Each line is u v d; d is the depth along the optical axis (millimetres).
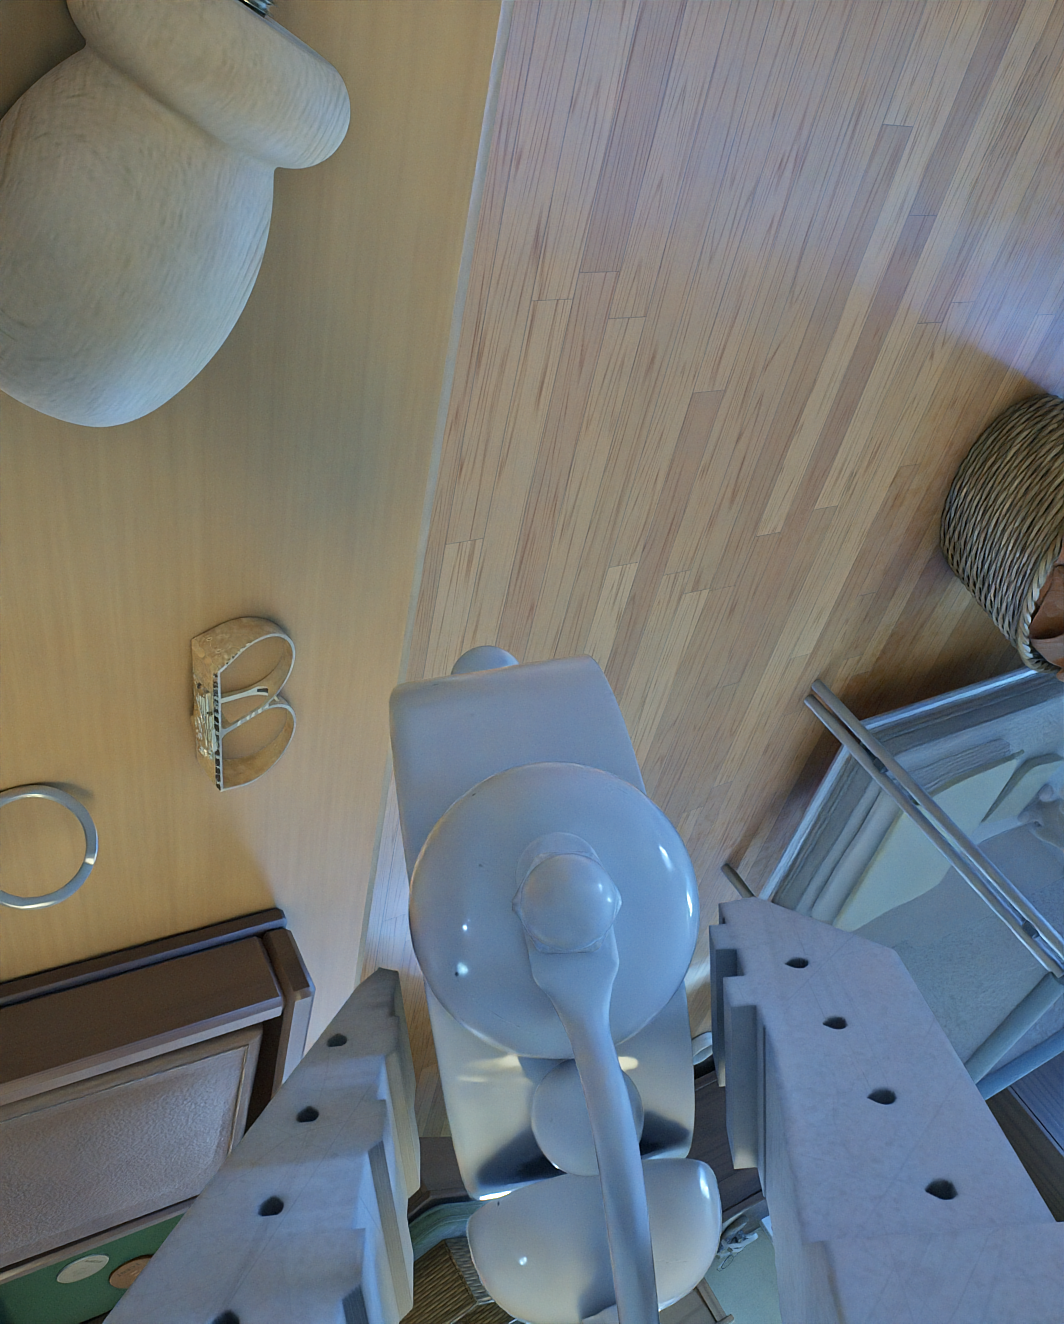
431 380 198
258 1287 68
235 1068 281
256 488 194
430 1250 2167
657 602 1715
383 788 276
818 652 2088
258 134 119
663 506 1566
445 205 176
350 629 230
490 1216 95
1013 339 1721
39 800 218
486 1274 95
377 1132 82
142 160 117
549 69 1037
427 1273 2145
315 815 267
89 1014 249
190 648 212
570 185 1136
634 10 1038
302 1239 72
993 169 1435
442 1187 2187
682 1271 93
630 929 82
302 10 145
